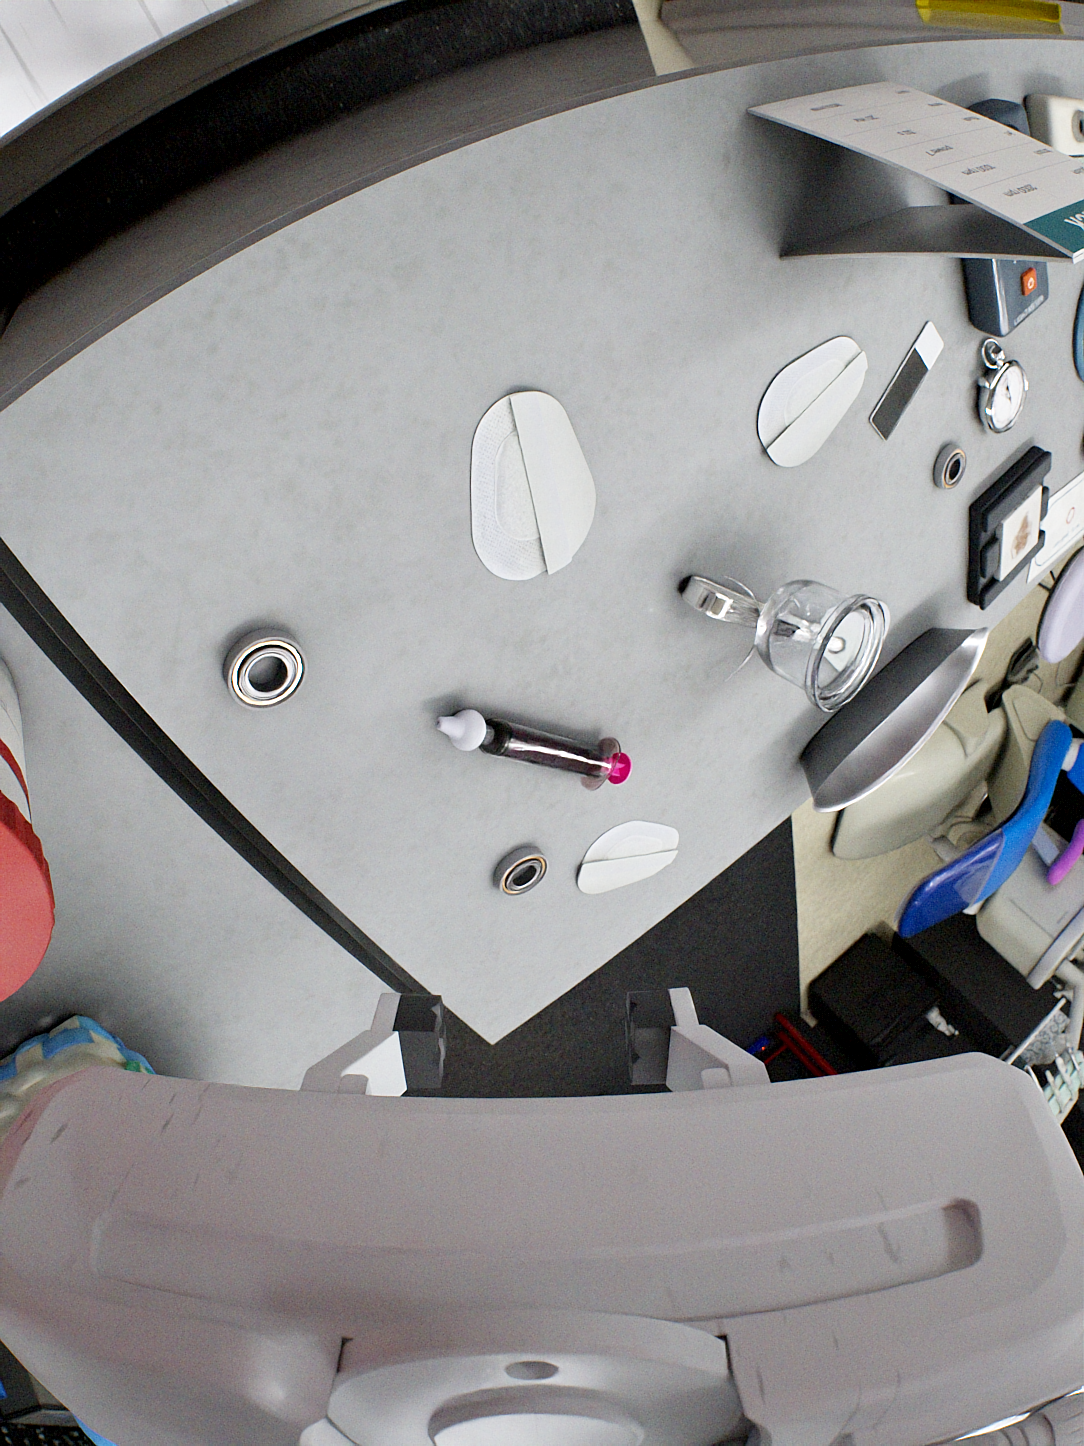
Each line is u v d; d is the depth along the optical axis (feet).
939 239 0.812
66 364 0.634
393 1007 0.594
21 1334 0.231
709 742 1.569
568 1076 9.565
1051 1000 11.158
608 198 0.829
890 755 1.912
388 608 1.013
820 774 1.715
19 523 0.693
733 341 1.052
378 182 0.692
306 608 0.948
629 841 1.599
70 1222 0.324
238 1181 0.378
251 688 0.939
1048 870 9.900
